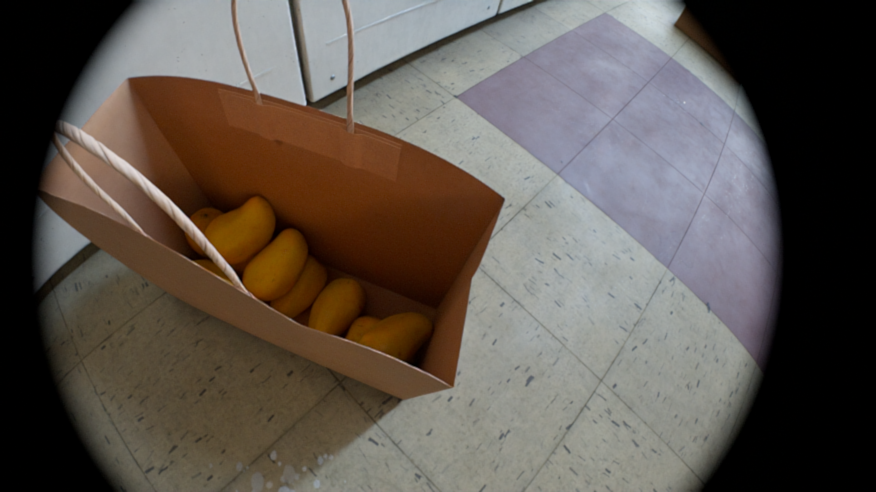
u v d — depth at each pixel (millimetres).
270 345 493
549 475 453
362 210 384
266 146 349
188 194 451
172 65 407
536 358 527
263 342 494
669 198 714
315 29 536
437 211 330
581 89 846
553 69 870
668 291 607
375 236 420
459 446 461
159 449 412
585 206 671
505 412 487
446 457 453
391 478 435
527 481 448
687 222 690
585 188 693
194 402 446
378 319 476
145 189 112
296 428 449
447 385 204
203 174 434
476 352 522
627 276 611
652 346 555
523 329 545
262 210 414
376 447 450
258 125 321
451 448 459
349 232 436
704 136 844
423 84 778
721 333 580
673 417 503
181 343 478
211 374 465
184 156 404
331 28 558
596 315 570
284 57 535
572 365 527
